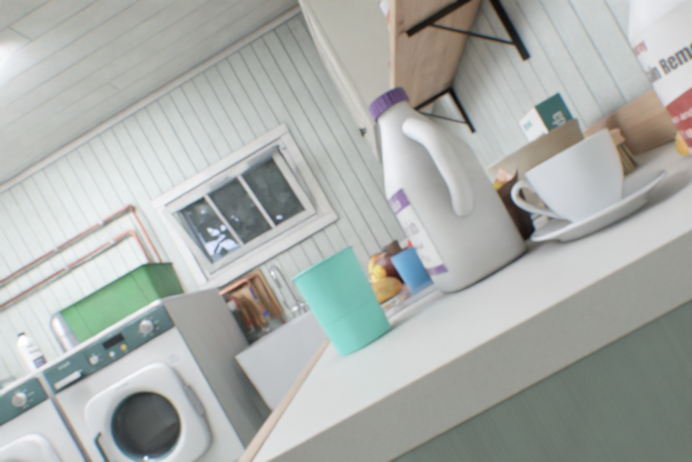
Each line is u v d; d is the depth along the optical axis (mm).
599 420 280
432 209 481
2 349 3186
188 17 2576
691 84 420
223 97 3057
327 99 3022
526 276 390
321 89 3022
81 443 2328
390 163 504
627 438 280
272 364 2407
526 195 765
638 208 407
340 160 3029
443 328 372
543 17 963
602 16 793
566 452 282
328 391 380
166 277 2590
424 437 284
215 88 3058
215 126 3065
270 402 2424
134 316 2251
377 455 286
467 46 1440
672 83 435
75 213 3132
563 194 421
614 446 280
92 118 2983
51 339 3166
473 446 285
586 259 336
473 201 484
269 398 2422
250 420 2448
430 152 456
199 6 2540
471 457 285
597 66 879
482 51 1351
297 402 404
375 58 2009
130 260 3121
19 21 2038
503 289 390
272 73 3036
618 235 352
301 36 3019
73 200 3130
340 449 287
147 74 2857
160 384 2205
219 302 2870
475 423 284
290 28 3021
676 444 278
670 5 408
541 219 717
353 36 2011
